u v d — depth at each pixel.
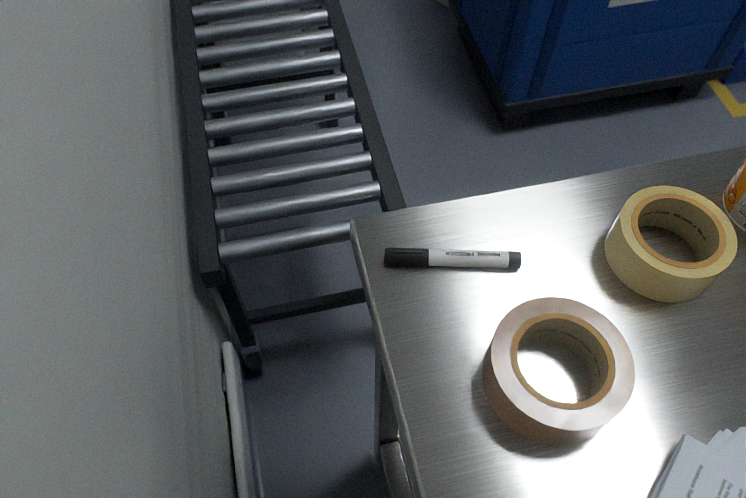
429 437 0.524
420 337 0.574
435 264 0.608
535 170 1.855
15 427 0.371
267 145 1.166
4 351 0.376
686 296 0.585
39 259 0.453
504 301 0.595
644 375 0.553
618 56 1.738
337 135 1.182
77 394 0.475
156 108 1.045
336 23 1.373
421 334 0.576
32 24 0.531
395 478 1.158
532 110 1.838
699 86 1.979
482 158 1.881
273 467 1.382
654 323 0.582
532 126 1.954
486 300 0.596
